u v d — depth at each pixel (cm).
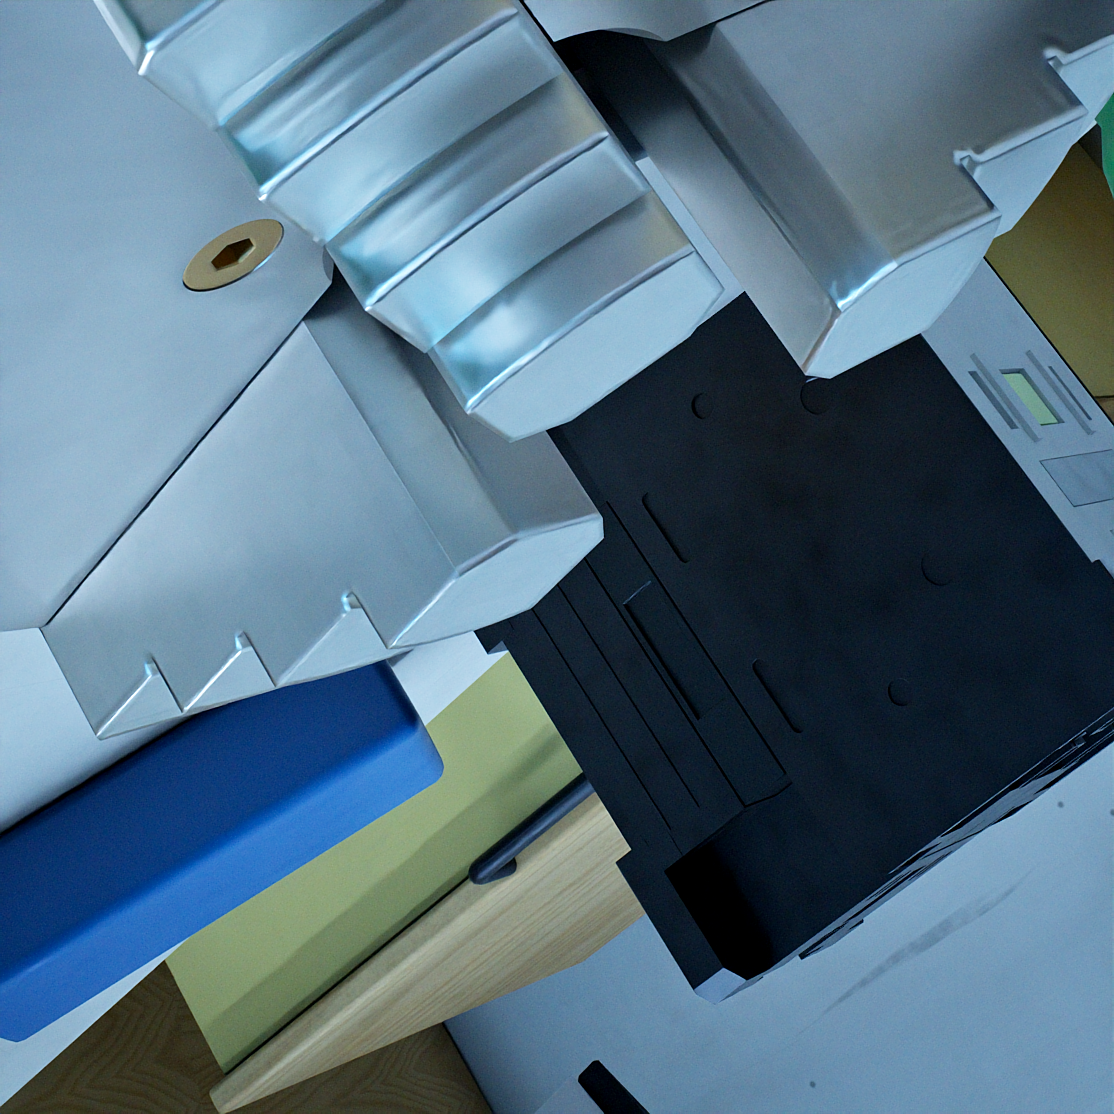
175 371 14.0
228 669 15.1
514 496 14.0
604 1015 165.6
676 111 14.4
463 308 11.4
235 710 38.8
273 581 14.7
